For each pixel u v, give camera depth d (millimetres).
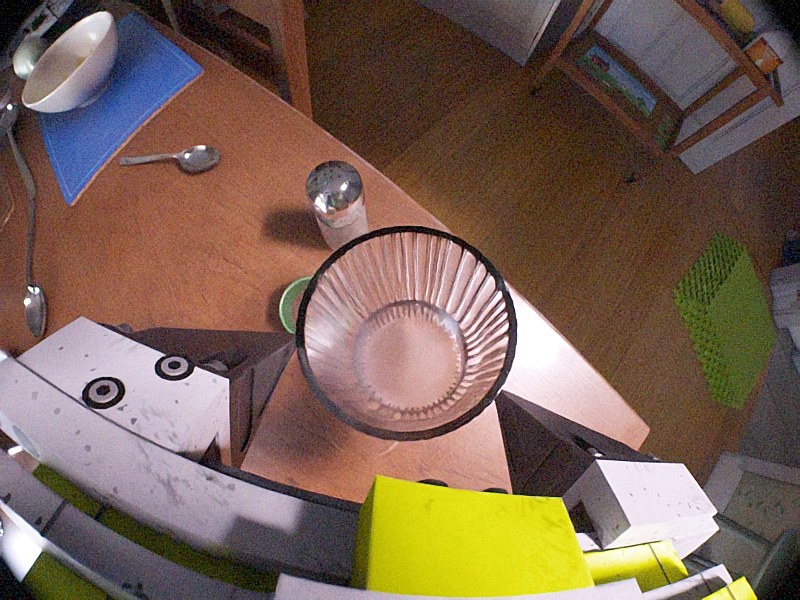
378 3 1177
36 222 222
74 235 227
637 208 1139
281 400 230
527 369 248
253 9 249
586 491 63
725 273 1099
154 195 240
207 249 238
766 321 1102
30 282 200
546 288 1052
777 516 576
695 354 1086
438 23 1182
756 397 1102
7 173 222
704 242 1167
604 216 1114
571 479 70
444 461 234
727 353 1042
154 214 238
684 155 1176
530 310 254
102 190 235
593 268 1080
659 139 921
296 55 288
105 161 233
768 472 737
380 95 1096
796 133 1615
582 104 1187
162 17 380
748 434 1074
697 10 418
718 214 1208
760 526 621
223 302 235
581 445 83
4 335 202
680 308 1102
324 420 231
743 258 1125
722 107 832
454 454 235
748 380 1043
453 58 1154
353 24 1144
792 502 548
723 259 1134
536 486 84
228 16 1112
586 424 247
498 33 1097
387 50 1133
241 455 74
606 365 1039
